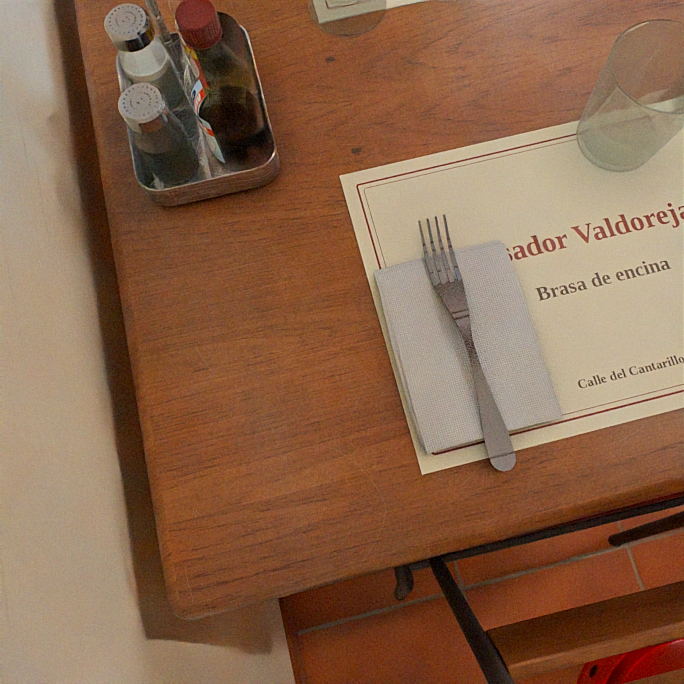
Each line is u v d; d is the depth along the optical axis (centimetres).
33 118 48.1
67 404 41.5
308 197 50.0
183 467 44.2
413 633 109.2
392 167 50.5
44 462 36.5
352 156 51.0
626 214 49.0
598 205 49.3
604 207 49.2
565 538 113.2
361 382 45.7
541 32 54.0
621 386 45.2
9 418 33.9
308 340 46.7
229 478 44.0
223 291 47.9
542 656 44.7
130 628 42.7
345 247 48.7
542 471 43.8
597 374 45.5
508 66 53.1
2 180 40.1
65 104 56.7
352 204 49.6
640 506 70.5
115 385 51.6
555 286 47.4
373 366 46.0
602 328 46.5
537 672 44.3
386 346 46.5
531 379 44.7
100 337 50.9
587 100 52.1
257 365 46.2
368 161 50.8
